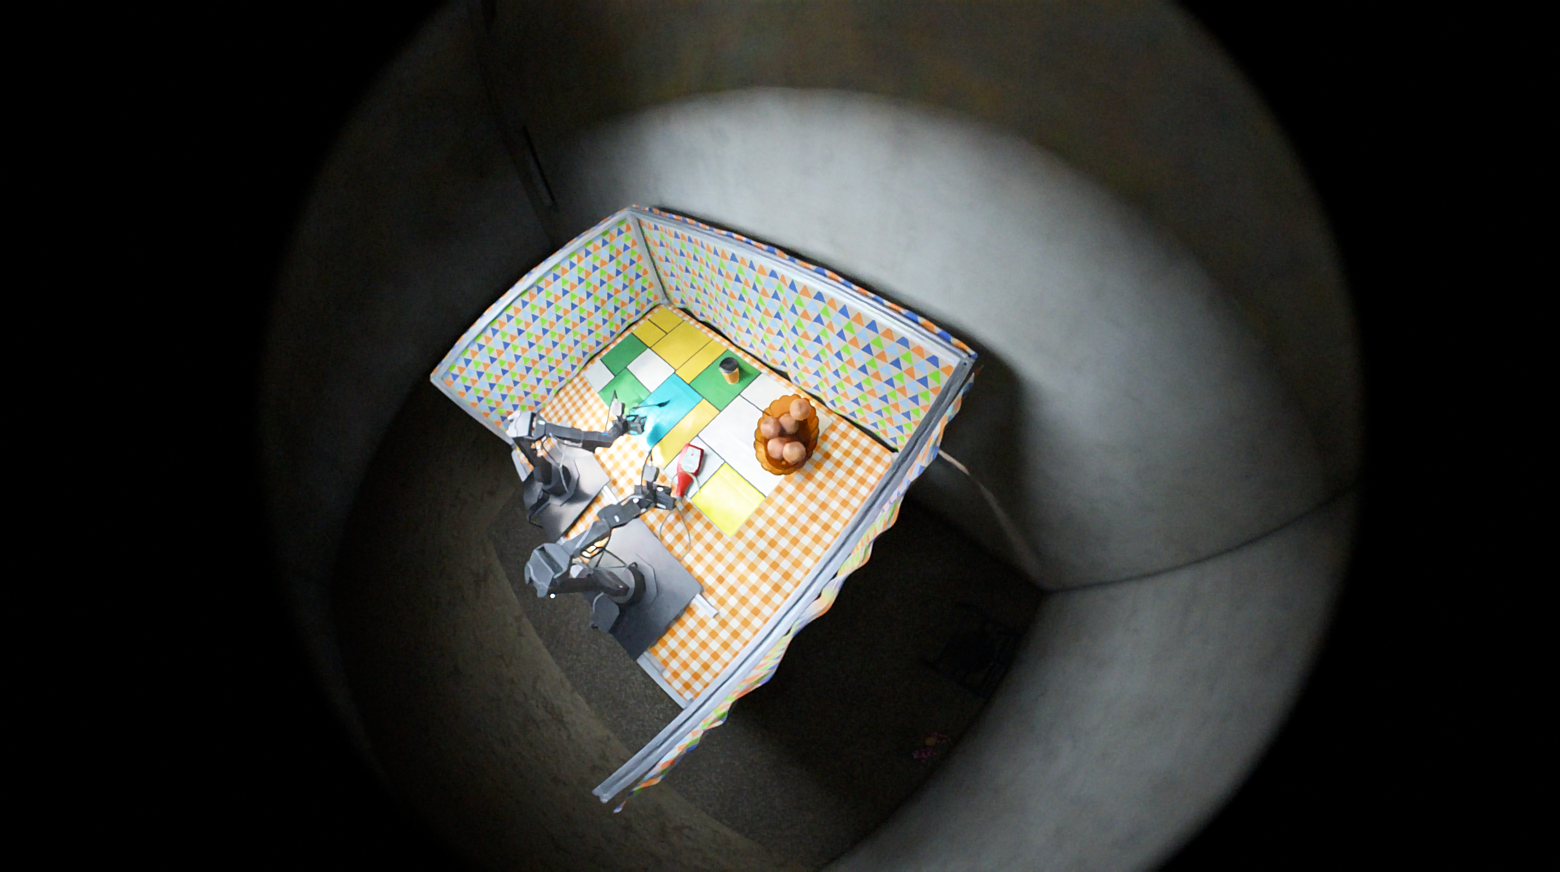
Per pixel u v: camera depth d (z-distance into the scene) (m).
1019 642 1.454
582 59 0.598
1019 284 0.635
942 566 1.732
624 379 1.335
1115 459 0.714
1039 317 0.654
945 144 0.491
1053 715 0.780
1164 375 0.456
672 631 0.856
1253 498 0.282
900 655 1.487
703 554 0.989
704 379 1.328
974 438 1.155
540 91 0.874
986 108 0.369
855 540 0.457
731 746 1.196
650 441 1.186
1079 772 0.402
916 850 0.543
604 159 1.229
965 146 0.468
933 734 1.217
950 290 0.791
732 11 0.358
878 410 1.087
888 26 0.304
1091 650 0.877
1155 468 0.600
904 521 1.874
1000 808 0.521
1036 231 0.510
